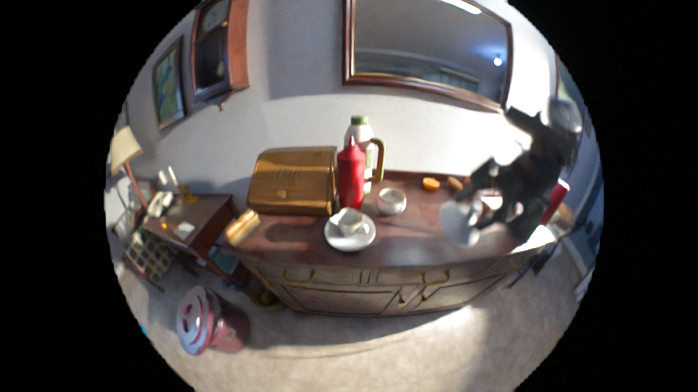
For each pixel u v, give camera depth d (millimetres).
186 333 269
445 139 561
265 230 404
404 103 491
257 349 600
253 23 271
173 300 622
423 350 645
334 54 392
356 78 429
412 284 447
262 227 413
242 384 349
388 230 418
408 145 591
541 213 102
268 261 337
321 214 453
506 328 586
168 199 617
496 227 410
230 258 912
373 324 824
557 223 589
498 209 154
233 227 339
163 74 245
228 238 328
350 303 594
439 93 434
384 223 441
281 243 371
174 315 519
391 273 379
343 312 728
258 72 410
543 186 110
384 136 575
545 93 294
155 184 736
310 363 593
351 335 764
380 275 387
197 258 875
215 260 871
